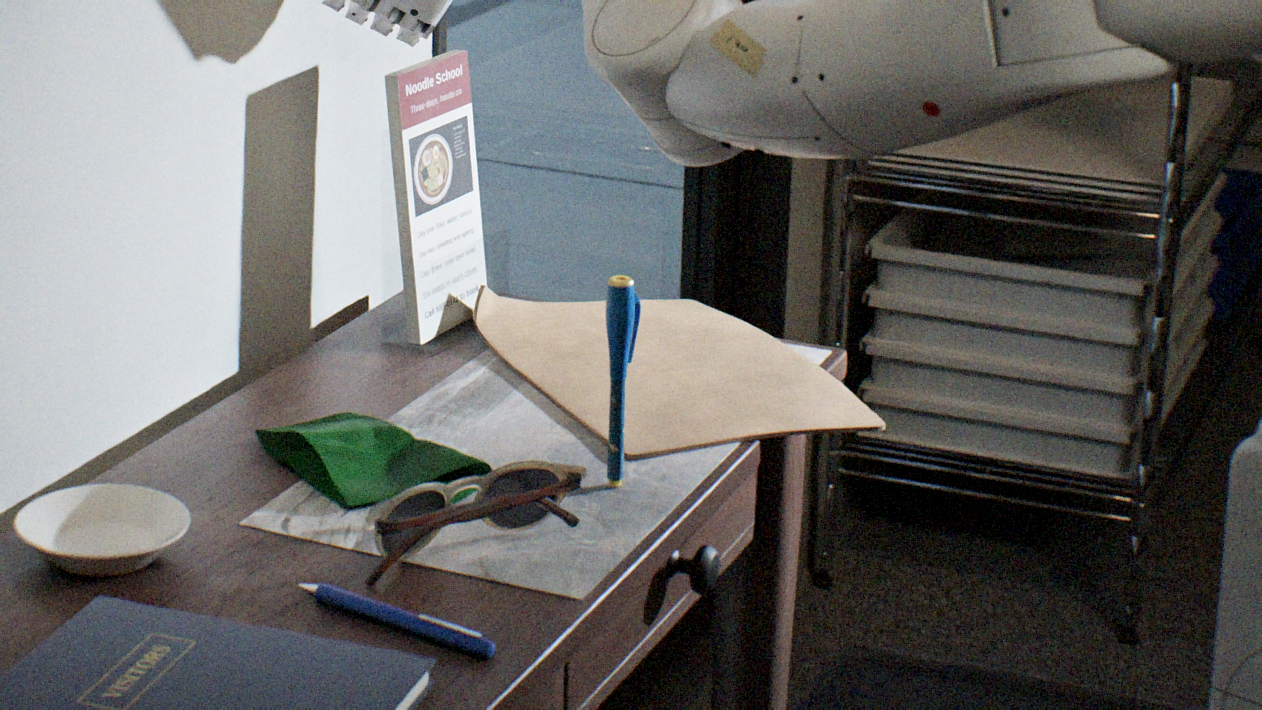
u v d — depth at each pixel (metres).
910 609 3.181
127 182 1.683
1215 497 3.532
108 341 1.681
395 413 1.739
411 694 1.316
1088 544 3.377
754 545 1.862
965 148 3.150
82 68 1.619
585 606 1.443
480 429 1.710
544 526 1.552
